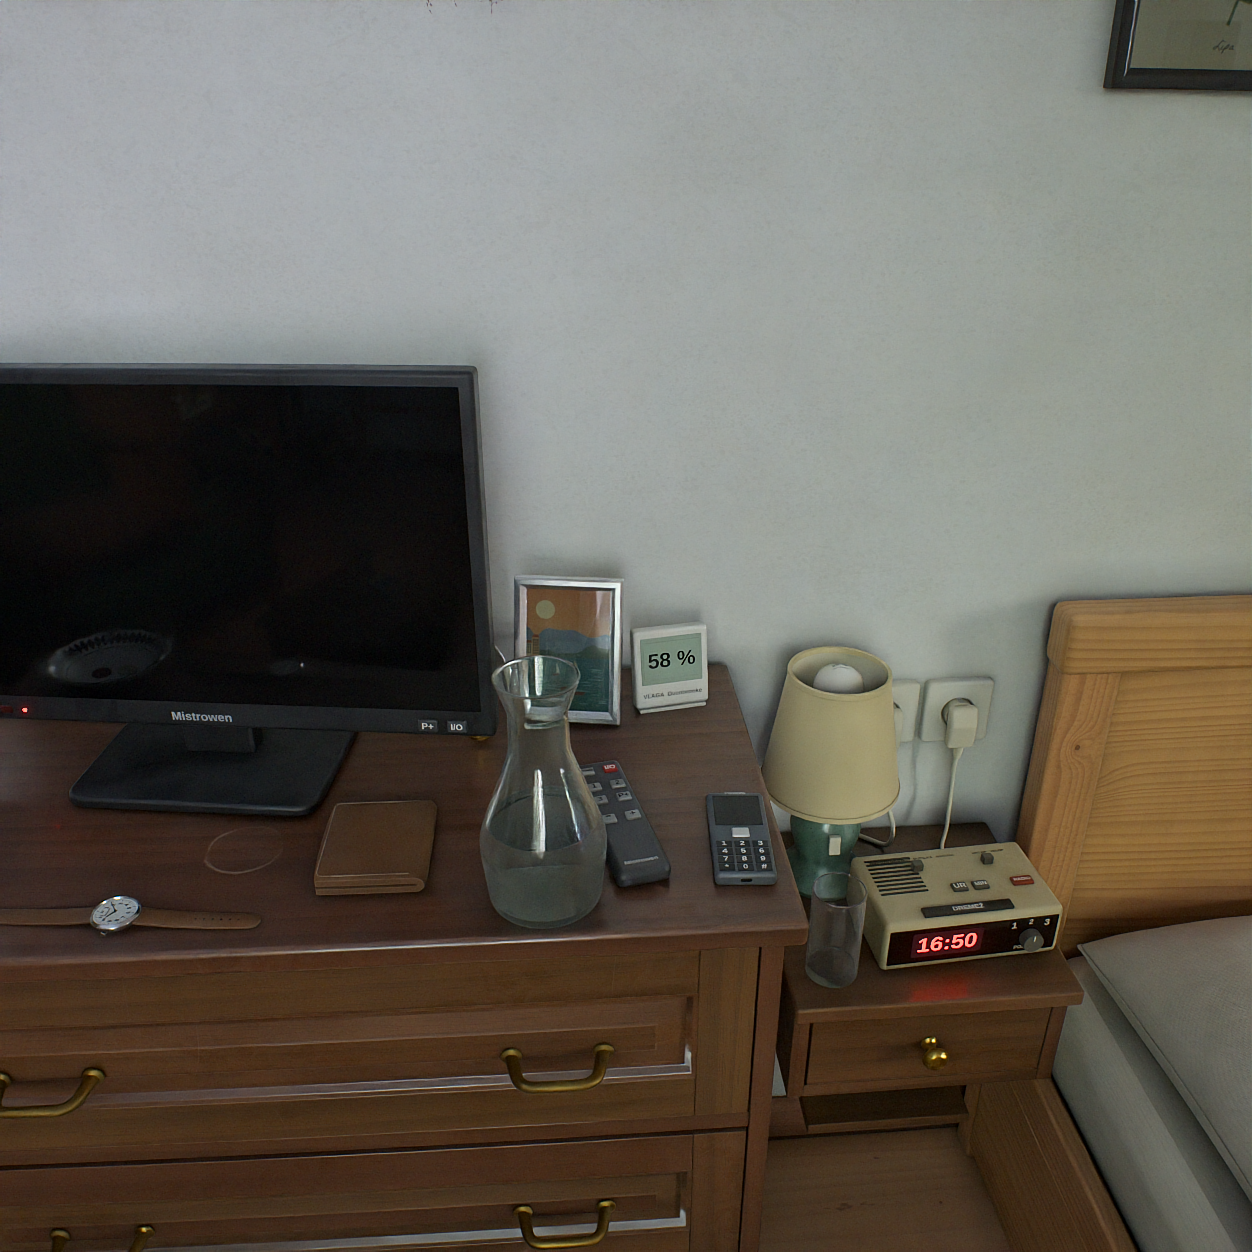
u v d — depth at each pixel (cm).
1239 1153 107.9
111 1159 100.0
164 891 92.8
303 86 100.0
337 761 108.0
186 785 104.1
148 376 90.4
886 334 114.1
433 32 98.9
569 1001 95.1
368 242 106.4
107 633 101.4
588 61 100.9
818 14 100.5
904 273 111.5
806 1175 158.8
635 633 115.8
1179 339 116.5
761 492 120.8
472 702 102.1
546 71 101.0
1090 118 106.1
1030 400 118.3
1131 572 128.5
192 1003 92.1
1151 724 130.4
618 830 97.4
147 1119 97.8
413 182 104.3
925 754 137.7
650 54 101.0
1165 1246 111.6
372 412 90.5
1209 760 133.4
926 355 115.4
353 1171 102.6
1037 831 134.8
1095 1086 126.9
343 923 89.4
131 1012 92.1
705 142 104.7
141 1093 97.3
